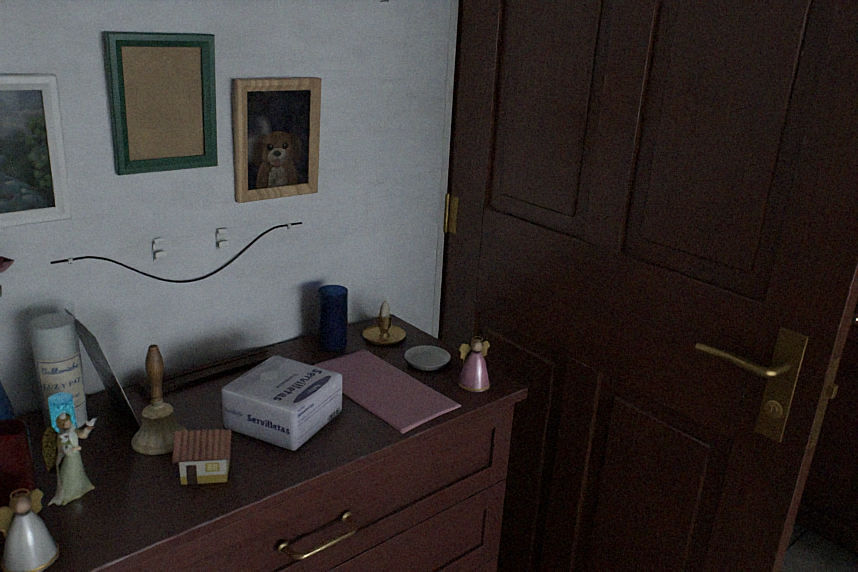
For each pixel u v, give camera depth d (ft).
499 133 4.845
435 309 5.603
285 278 4.611
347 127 4.573
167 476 3.325
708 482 4.042
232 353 4.521
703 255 3.784
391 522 3.930
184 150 3.909
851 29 3.029
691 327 3.903
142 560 2.894
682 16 3.633
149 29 3.621
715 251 3.725
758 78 3.389
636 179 4.053
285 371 3.831
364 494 3.756
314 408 3.639
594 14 4.046
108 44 3.435
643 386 4.231
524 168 4.689
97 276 3.824
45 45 3.345
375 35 4.503
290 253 4.579
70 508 3.083
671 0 3.689
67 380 3.500
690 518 4.156
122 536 2.941
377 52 4.550
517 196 4.786
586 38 4.119
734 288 3.704
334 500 3.622
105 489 3.214
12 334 3.633
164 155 3.847
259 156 4.193
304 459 3.508
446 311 5.603
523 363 5.038
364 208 4.859
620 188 4.105
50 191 3.523
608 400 4.514
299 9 4.117
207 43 3.740
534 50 4.441
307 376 3.793
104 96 3.578
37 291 3.649
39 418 3.718
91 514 3.055
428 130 5.020
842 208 3.186
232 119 4.053
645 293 4.100
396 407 3.992
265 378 3.748
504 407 4.297
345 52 4.399
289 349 4.618
